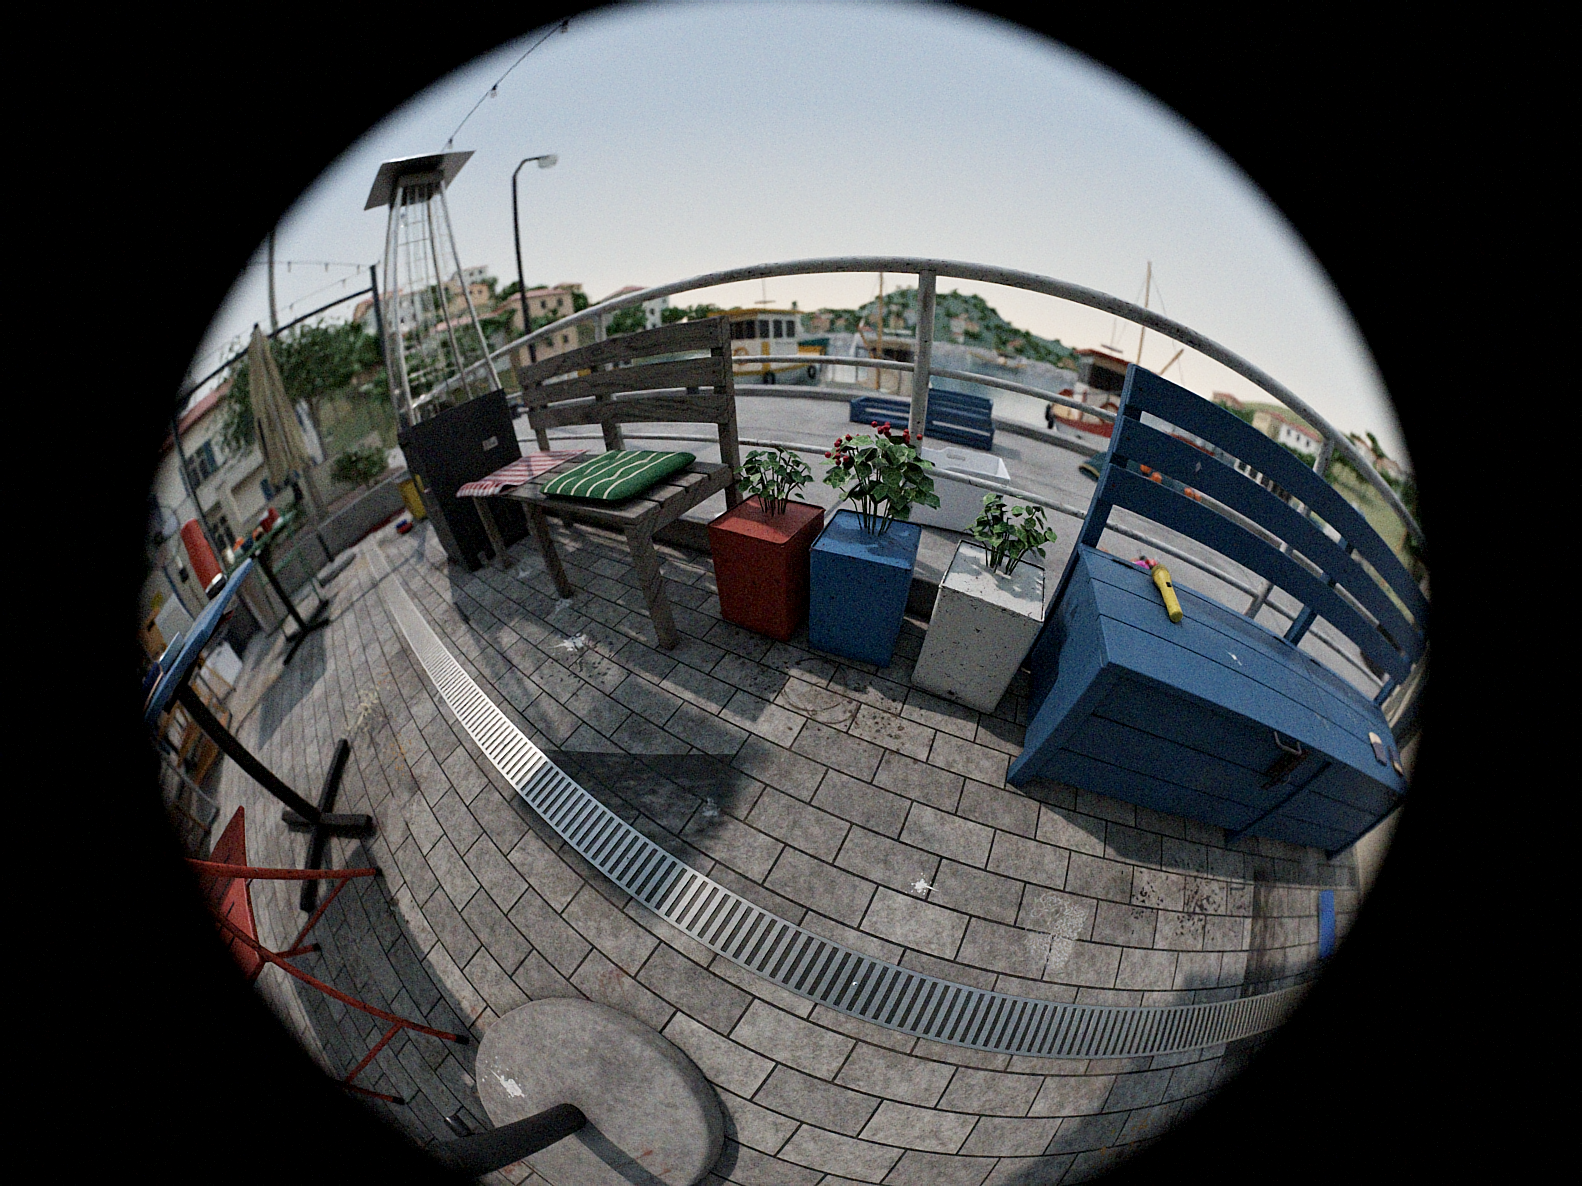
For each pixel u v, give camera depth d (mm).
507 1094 168
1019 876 574
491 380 1578
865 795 754
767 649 1086
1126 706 486
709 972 484
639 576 929
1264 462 313
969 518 1532
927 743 840
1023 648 719
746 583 1030
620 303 980
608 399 1143
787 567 943
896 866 632
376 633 1189
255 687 822
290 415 955
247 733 588
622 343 919
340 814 521
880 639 957
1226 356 315
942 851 644
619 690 982
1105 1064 192
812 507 1040
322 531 1892
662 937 530
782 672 1021
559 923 521
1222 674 391
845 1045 372
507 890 551
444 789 705
